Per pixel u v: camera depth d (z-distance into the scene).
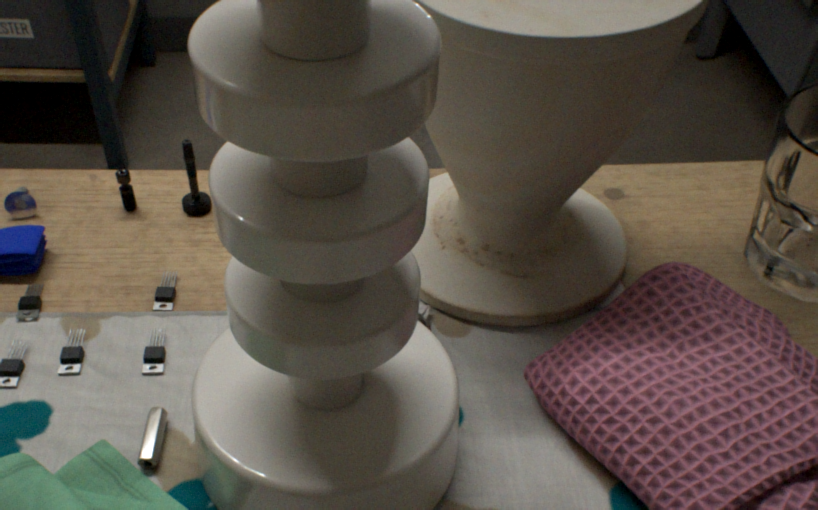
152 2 2.393
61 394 0.426
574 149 0.394
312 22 0.242
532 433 0.408
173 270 0.491
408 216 0.281
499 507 0.380
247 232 0.277
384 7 0.273
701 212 0.525
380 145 0.252
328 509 0.341
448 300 0.458
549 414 0.416
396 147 0.305
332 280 0.282
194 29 0.263
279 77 0.245
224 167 0.297
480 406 0.420
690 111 2.261
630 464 0.372
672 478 0.361
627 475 0.375
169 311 0.466
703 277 0.461
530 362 0.416
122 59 2.076
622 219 0.521
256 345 0.316
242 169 0.296
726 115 2.245
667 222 0.519
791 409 0.374
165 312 0.465
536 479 0.390
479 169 0.417
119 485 0.383
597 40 0.346
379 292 0.323
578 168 0.411
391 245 0.283
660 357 0.389
